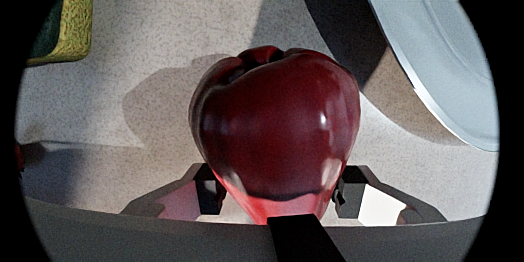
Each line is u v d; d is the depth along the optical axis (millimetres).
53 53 71
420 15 100
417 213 58
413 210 60
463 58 111
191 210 84
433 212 58
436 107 99
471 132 108
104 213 53
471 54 112
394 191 71
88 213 52
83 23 82
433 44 103
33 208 50
